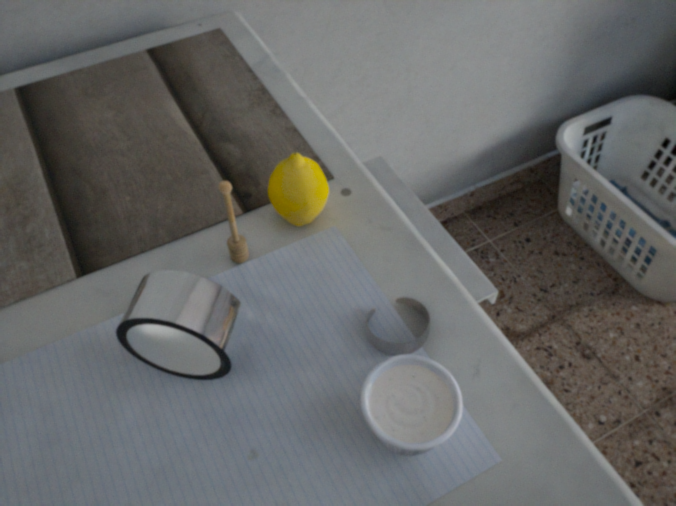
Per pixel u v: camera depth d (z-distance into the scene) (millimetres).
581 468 497
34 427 527
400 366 521
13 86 839
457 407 488
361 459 504
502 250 1736
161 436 520
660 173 1920
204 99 808
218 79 836
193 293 492
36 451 513
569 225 1786
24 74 856
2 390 549
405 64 1299
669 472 1335
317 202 625
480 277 644
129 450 512
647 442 1378
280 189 616
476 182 1770
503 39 1393
